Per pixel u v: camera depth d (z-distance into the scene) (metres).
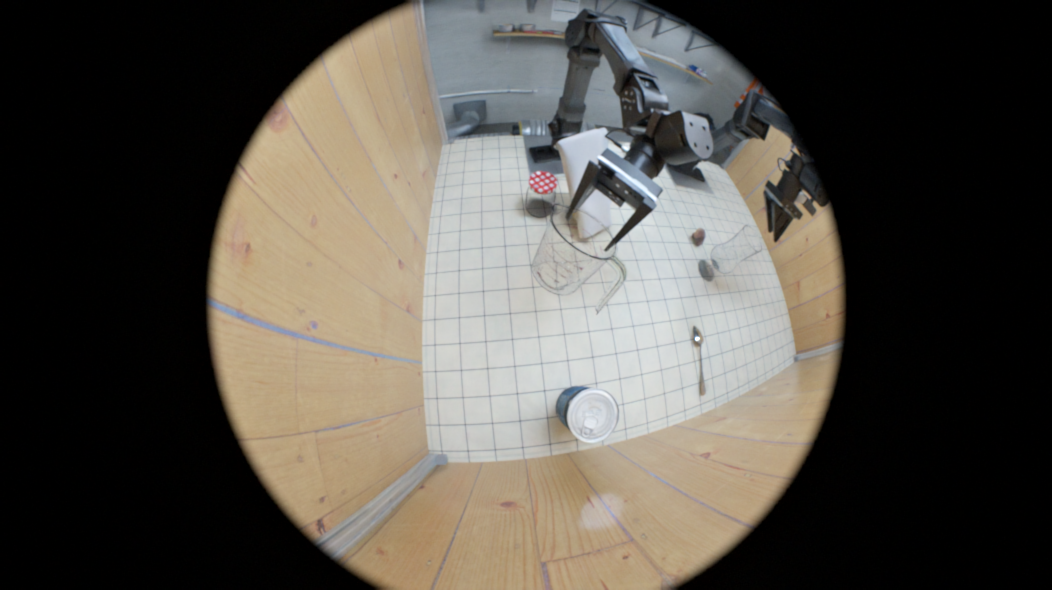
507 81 1.530
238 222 0.071
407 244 0.409
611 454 0.352
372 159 0.259
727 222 0.628
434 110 0.521
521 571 0.107
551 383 0.445
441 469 0.345
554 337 0.474
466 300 0.489
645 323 0.493
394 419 0.291
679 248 0.567
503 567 0.112
